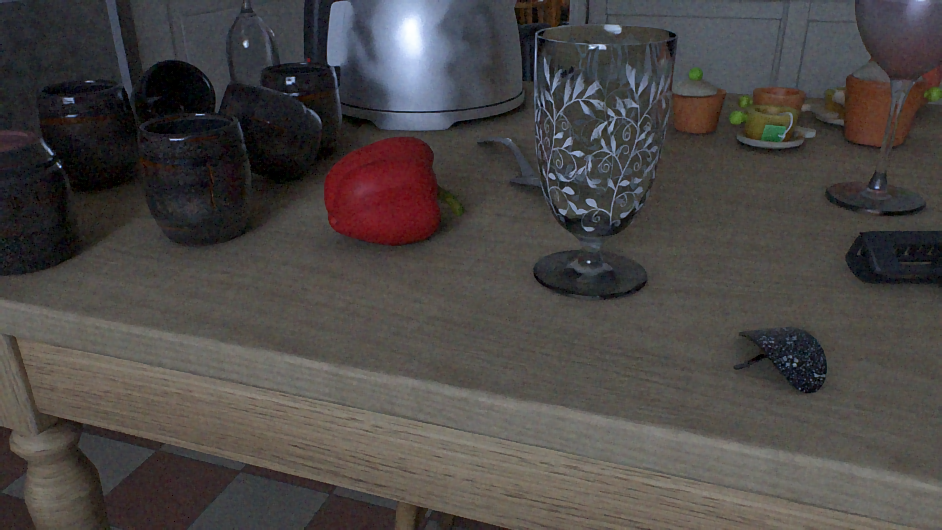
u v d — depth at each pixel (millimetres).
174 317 475
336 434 514
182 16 1952
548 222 614
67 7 1595
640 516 455
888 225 599
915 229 591
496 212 635
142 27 1834
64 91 707
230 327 463
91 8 1634
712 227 600
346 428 509
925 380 403
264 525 1361
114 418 589
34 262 533
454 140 839
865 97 771
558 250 562
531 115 939
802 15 1762
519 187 693
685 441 364
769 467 354
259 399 526
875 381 402
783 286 504
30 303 495
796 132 793
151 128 569
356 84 885
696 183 697
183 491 1444
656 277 519
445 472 495
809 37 1782
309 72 794
